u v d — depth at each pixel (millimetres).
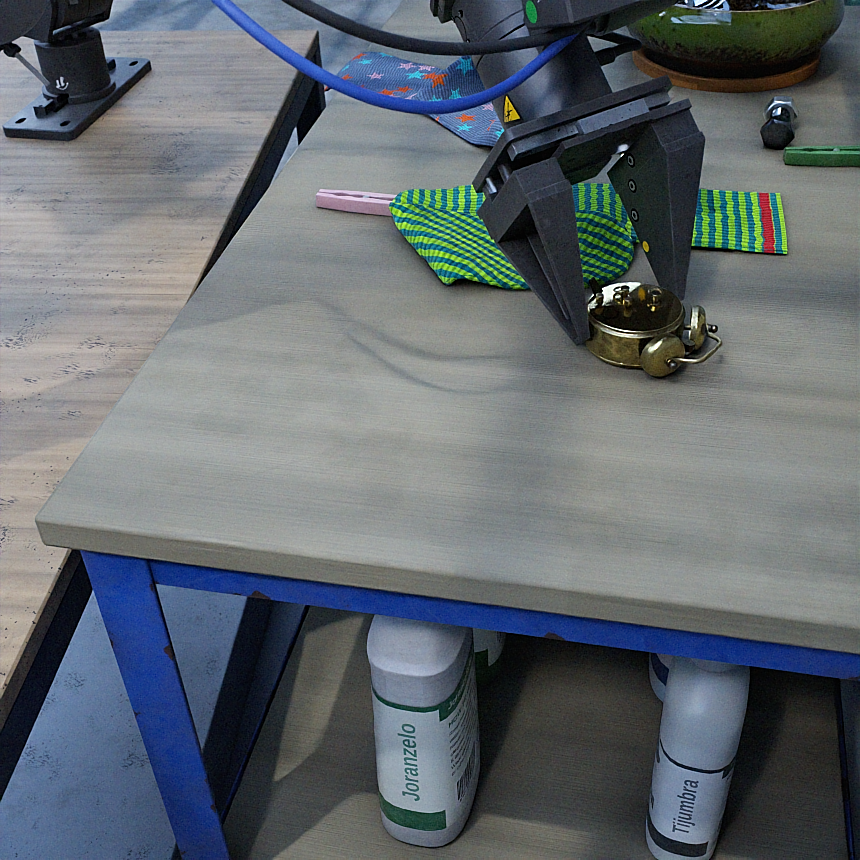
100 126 1076
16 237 906
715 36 875
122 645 610
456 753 725
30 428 705
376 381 617
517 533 518
